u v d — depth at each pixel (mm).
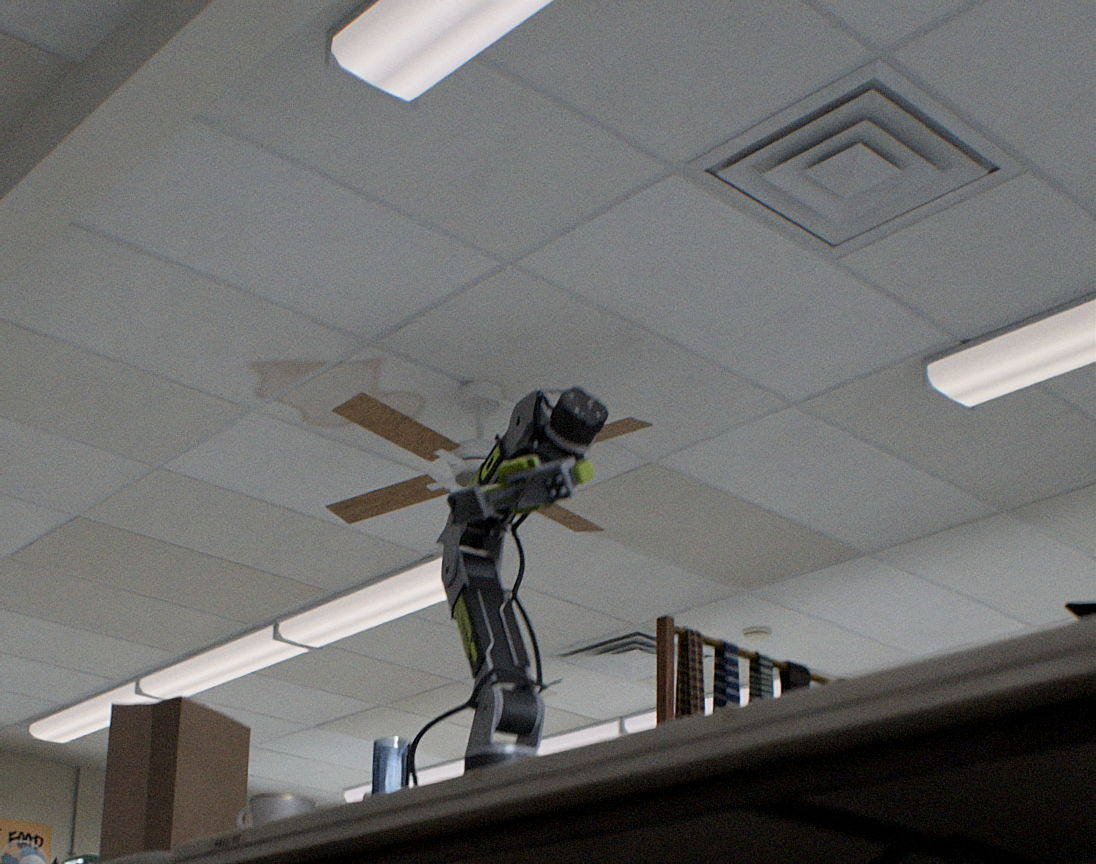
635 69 3665
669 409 5318
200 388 5306
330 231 4373
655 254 4421
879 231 4264
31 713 9169
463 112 3848
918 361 4925
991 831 1819
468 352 5000
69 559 6828
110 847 2524
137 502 6220
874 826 1656
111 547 6681
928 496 5889
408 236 4384
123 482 6039
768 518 6150
